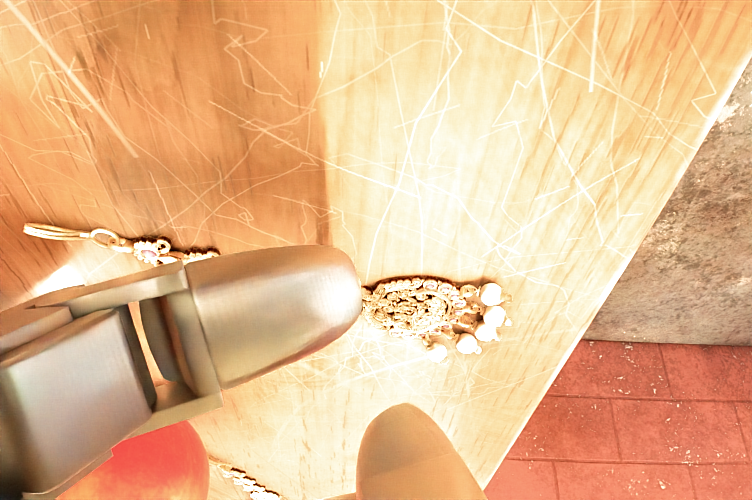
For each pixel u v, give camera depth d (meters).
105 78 0.104
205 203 0.130
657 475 1.735
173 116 0.111
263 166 0.120
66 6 0.093
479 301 0.157
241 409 0.220
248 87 0.105
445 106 0.107
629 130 0.110
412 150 0.116
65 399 0.086
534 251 0.140
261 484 0.294
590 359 1.953
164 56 0.101
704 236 1.553
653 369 1.939
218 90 0.106
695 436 1.809
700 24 0.092
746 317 1.860
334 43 0.098
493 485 1.705
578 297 0.154
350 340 0.176
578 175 0.120
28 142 0.117
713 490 1.711
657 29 0.093
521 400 0.206
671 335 1.959
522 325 0.166
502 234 0.135
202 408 0.109
